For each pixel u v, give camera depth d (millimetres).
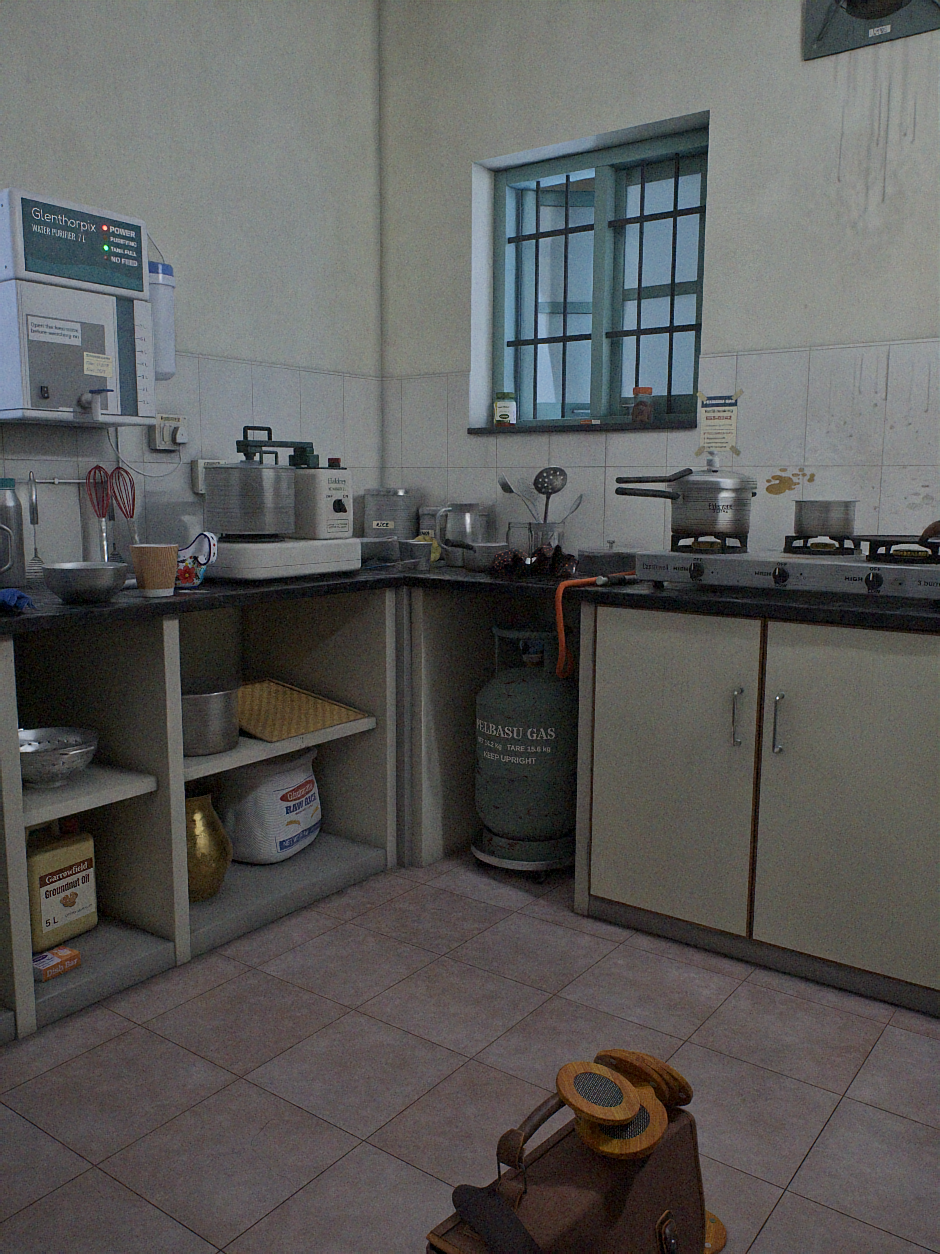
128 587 2378
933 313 2486
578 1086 1182
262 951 2379
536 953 2377
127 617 2074
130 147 2672
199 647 3007
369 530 3345
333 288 3316
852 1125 1746
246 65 2951
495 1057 1946
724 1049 1979
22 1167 1627
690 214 2955
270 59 3020
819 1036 2027
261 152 3025
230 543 2506
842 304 2609
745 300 2755
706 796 2330
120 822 2365
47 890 2220
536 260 3278
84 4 2532
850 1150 1681
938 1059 1949
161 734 2233
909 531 2569
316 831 2912
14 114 2415
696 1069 1910
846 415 2627
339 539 2708
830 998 2177
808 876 2209
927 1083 1870
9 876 1948
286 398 3184
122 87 2637
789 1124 1748
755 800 2263
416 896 2700
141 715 2269
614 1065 1265
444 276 3333
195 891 2484
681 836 2380
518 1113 1774
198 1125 1735
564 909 2623
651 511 2983
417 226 3374
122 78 2635
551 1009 2125
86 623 1999
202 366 2913
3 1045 1977
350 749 2915
